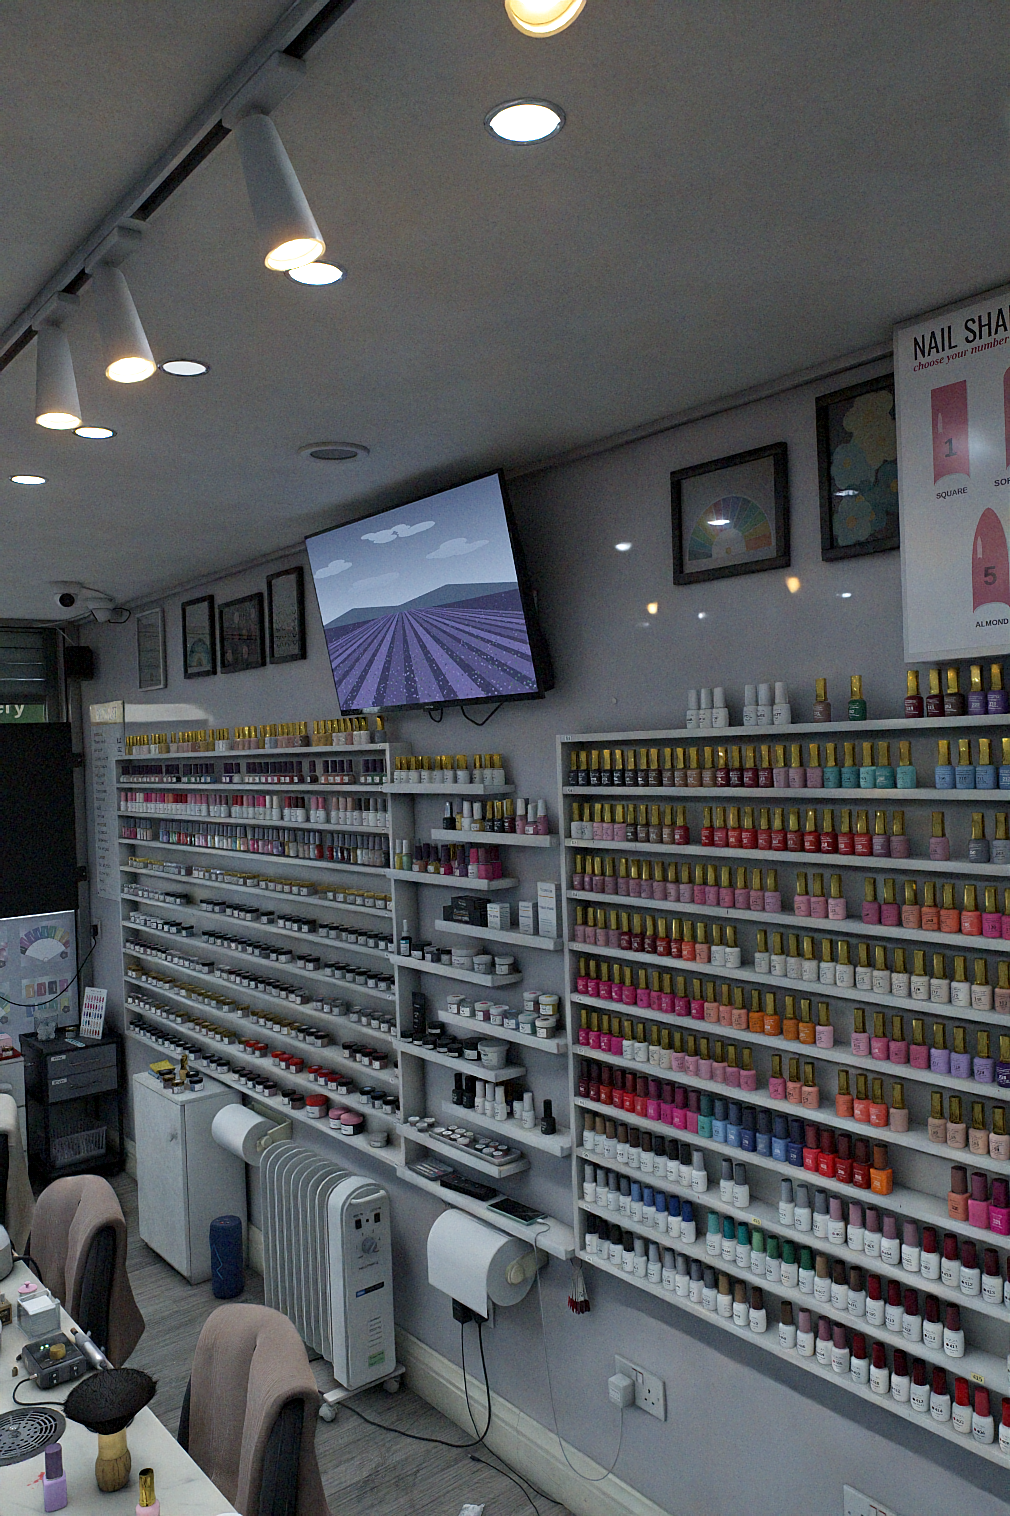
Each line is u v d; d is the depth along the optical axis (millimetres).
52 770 5147
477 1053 2829
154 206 1309
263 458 2495
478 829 2743
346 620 3085
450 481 2777
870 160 1294
